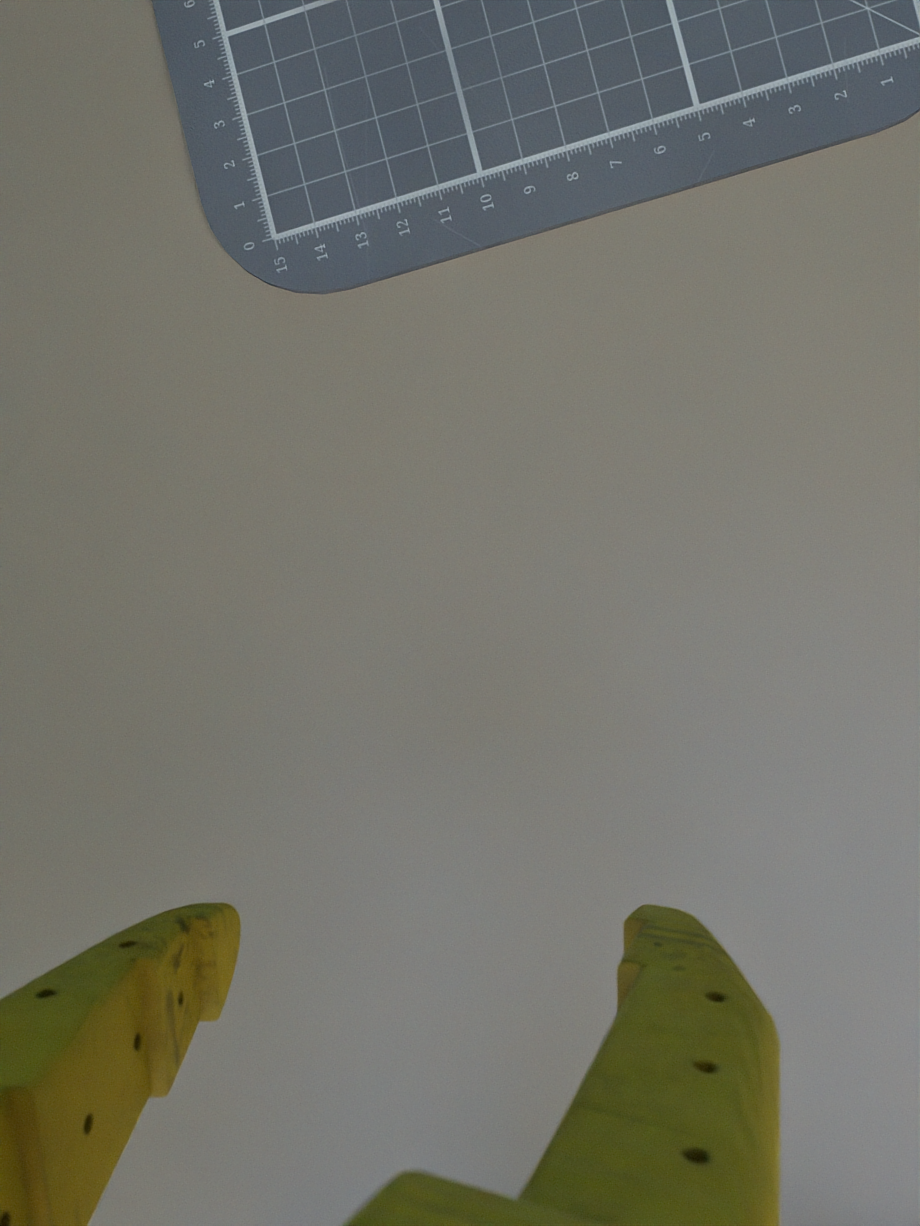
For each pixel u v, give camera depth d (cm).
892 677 22.0
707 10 22.3
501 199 22.9
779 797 22.3
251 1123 23.8
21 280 24.6
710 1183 6.0
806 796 22.2
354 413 23.5
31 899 24.5
